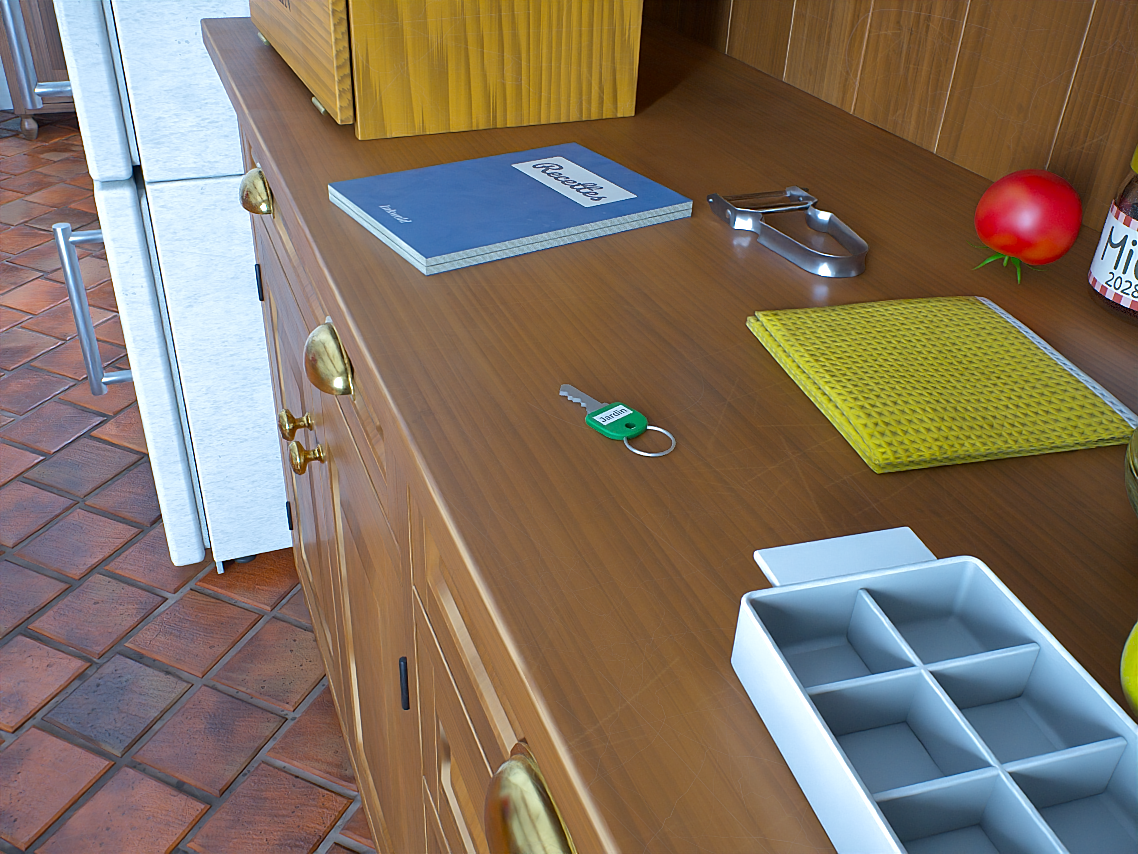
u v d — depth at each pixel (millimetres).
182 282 1450
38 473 1962
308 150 827
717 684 363
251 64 1042
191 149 1364
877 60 931
